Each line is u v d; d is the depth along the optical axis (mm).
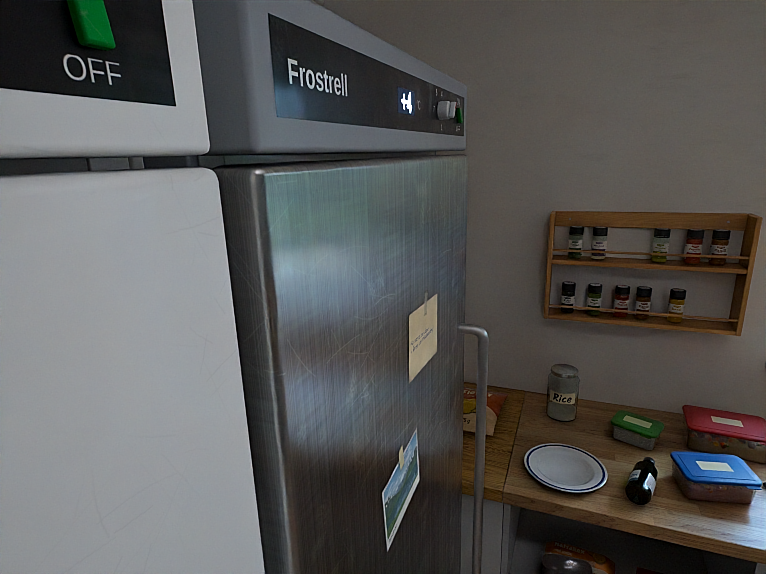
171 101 268
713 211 1452
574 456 1404
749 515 1179
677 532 1139
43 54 203
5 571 201
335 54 437
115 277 238
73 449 225
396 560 722
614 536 1611
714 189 1436
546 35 1493
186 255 281
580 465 1372
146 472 266
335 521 511
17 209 195
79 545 232
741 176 1404
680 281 1534
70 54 214
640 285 1580
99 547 242
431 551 924
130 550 260
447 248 862
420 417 783
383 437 629
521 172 1625
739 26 1318
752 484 1184
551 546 1505
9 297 195
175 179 270
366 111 507
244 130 341
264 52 342
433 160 743
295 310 406
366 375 560
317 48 407
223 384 319
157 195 258
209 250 298
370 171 526
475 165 1675
